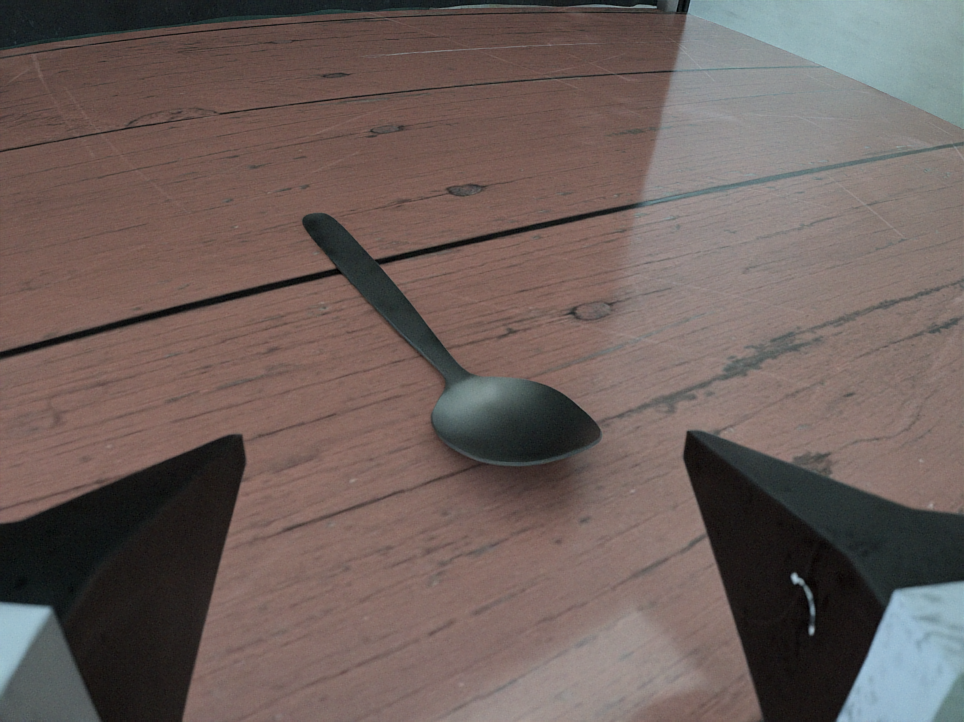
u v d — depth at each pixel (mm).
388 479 191
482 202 329
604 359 243
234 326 236
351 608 159
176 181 317
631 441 212
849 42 811
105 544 72
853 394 243
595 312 266
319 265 272
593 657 155
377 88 447
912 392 248
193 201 303
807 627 78
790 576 83
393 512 182
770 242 331
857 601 67
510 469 198
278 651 148
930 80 737
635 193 357
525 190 345
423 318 251
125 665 71
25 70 436
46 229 274
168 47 491
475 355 238
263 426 201
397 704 142
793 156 436
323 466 192
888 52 771
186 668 88
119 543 73
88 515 80
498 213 322
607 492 195
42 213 284
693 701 148
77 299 239
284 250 278
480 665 151
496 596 165
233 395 210
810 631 77
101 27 515
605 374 237
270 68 464
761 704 89
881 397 243
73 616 61
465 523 182
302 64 476
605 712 144
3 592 62
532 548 178
